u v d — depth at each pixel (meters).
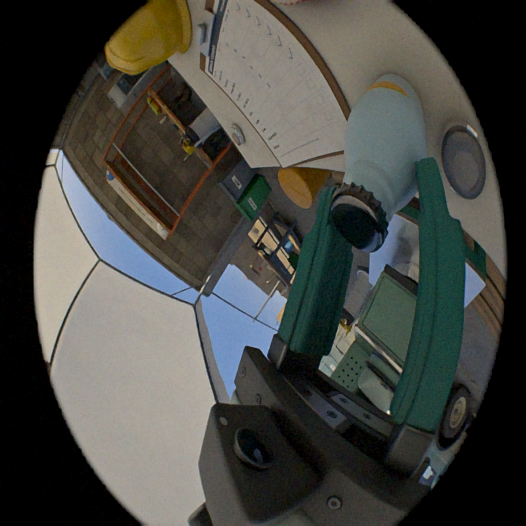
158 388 0.939
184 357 1.573
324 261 0.058
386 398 0.203
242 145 0.375
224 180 1.898
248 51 0.102
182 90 1.043
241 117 0.265
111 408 0.325
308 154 0.222
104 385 0.387
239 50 0.104
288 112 0.174
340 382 0.411
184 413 0.970
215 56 0.122
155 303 1.861
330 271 0.063
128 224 1.485
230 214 2.611
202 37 0.075
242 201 2.181
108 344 0.687
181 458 0.557
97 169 0.724
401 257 0.302
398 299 0.259
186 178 1.905
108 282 1.156
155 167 1.512
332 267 0.065
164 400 0.898
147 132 1.182
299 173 0.891
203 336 2.135
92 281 0.835
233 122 0.301
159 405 0.813
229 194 2.079
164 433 0.636
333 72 0.082
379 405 0.215
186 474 0.454
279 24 0.053
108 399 0.349
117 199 1.215
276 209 2.999
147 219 1.650
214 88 0.214
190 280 2.558
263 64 0.116
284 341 0.059
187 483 0.383
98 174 0.774
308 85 0.114
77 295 0.460
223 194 2.392
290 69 0.107
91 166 0.592
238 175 1.995
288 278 3.027
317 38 0.055
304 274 0.063
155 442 0.494
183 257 2.333
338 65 0.071
